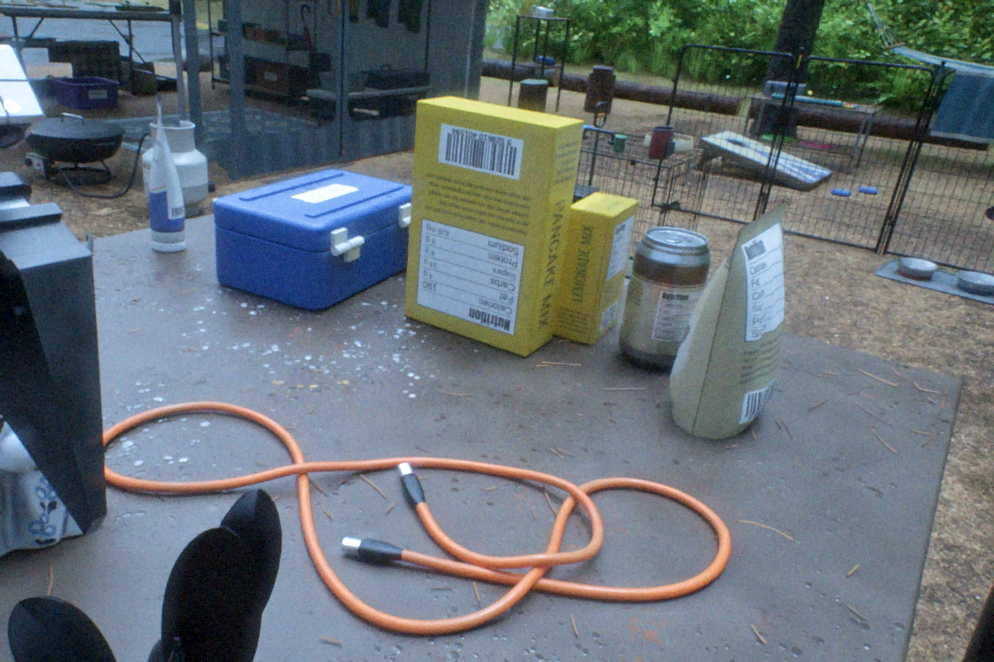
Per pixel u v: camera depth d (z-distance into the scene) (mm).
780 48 8005
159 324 744
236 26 4615
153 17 6489
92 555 463
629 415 665
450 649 421
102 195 4383
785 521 551
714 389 627
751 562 508
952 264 4546
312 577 460
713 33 10459
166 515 499
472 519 520
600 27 12193
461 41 6480
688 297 714
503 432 622
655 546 513
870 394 744
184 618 223
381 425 615
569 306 784
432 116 723
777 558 515
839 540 538
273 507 249
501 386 691
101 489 289
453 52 6958
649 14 11072
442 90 6455
